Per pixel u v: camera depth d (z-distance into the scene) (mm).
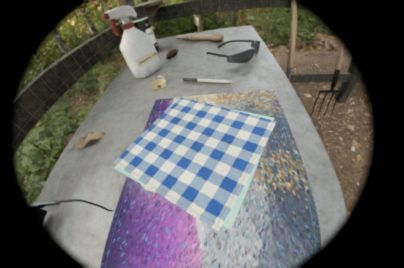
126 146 324
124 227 217
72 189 278
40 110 366
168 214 220
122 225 219
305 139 257
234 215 203
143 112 389
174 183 248
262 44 526
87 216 238
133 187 258
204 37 615
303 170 223
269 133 276
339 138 1106
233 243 182
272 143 264
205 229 199
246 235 185
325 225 170
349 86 1167
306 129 269
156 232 206
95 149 336
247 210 205
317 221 176
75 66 476
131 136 341
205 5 841
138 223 218
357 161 955
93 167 304
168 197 235
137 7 492
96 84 2224
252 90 366
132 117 384
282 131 276
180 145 295
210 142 287
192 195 230
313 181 210
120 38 716
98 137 355
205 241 189
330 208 181
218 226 196
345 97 1273
